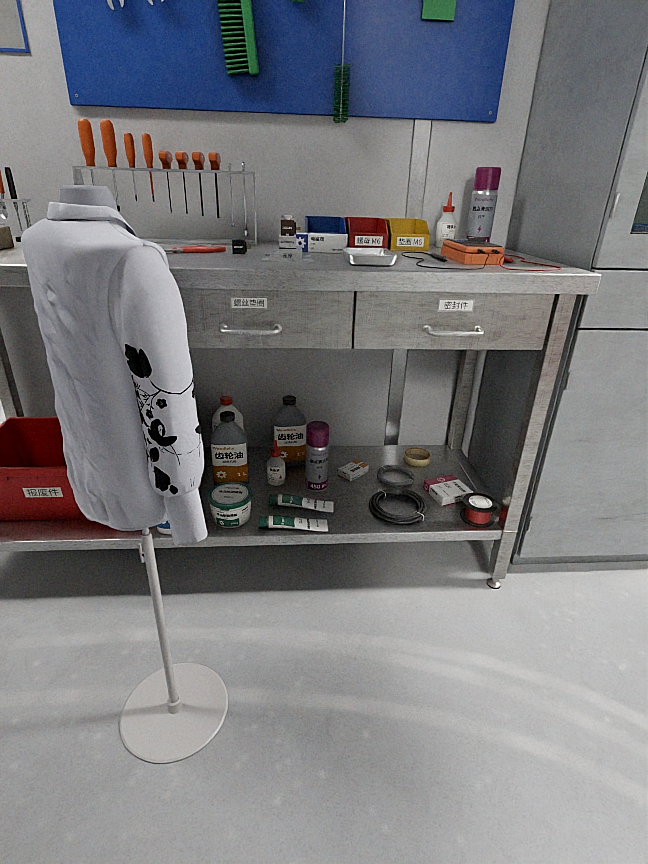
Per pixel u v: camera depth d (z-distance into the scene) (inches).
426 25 47.14
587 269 41.64
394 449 65.24
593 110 40.67
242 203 53.39
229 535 48.20
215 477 55.08
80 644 45.63
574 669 44.59
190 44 46.54
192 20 45.75
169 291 21.90
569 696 42.16
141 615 48.89
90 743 37.58
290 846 32.02
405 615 49.77
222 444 53.11
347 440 67.38
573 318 43.72
